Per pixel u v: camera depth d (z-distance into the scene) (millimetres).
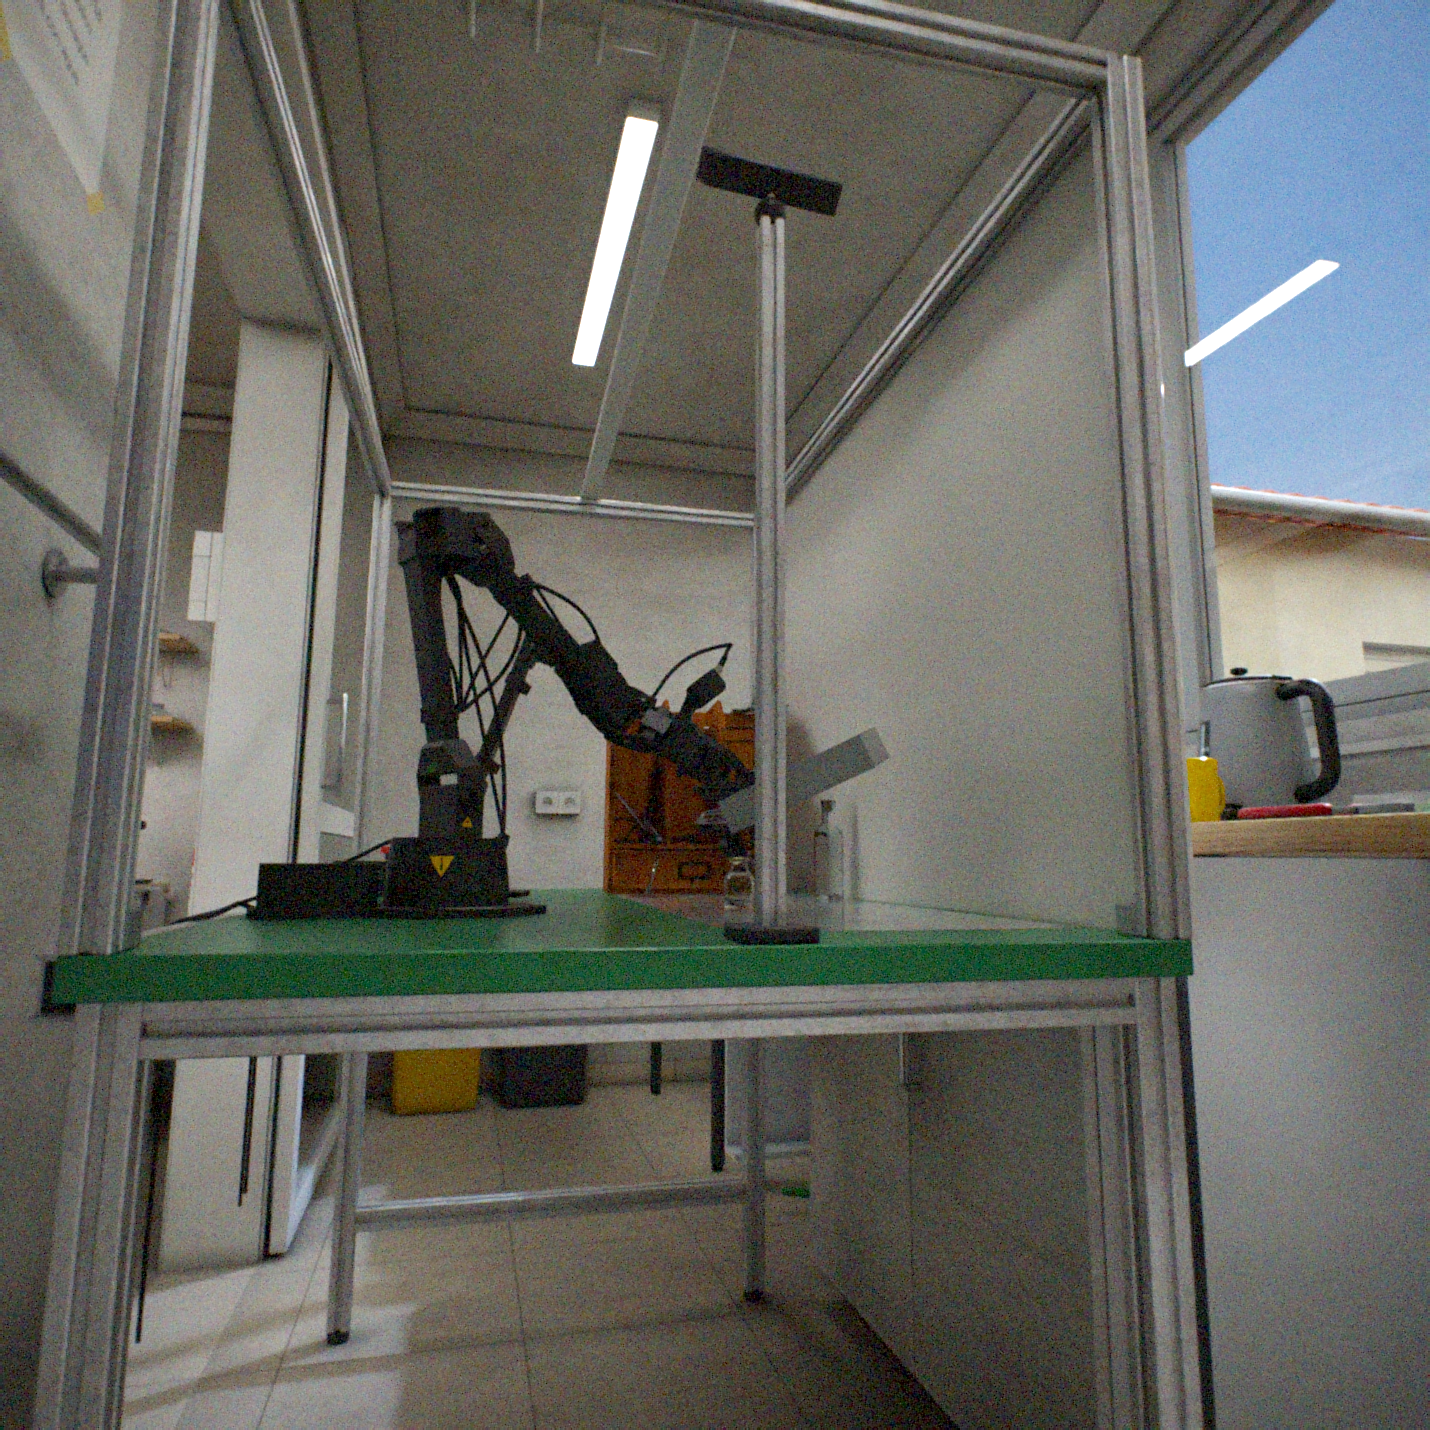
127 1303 606
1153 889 781
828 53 2055
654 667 3888
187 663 3441
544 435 3859
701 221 2601
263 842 2125
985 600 1135
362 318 2928
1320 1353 1107
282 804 2146
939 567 1259
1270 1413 1080
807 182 828
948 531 1238
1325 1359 1107
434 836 1062
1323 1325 1113
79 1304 585
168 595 3457
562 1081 3299
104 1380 576
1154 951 767
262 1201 2031
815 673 1738
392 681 3615
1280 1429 1080
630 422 3807
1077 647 950
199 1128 2015
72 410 909
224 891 2091
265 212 1896
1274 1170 1126
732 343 3217
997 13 1955
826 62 2078
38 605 857
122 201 1008
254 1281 1921
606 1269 1988
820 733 1697
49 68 827
